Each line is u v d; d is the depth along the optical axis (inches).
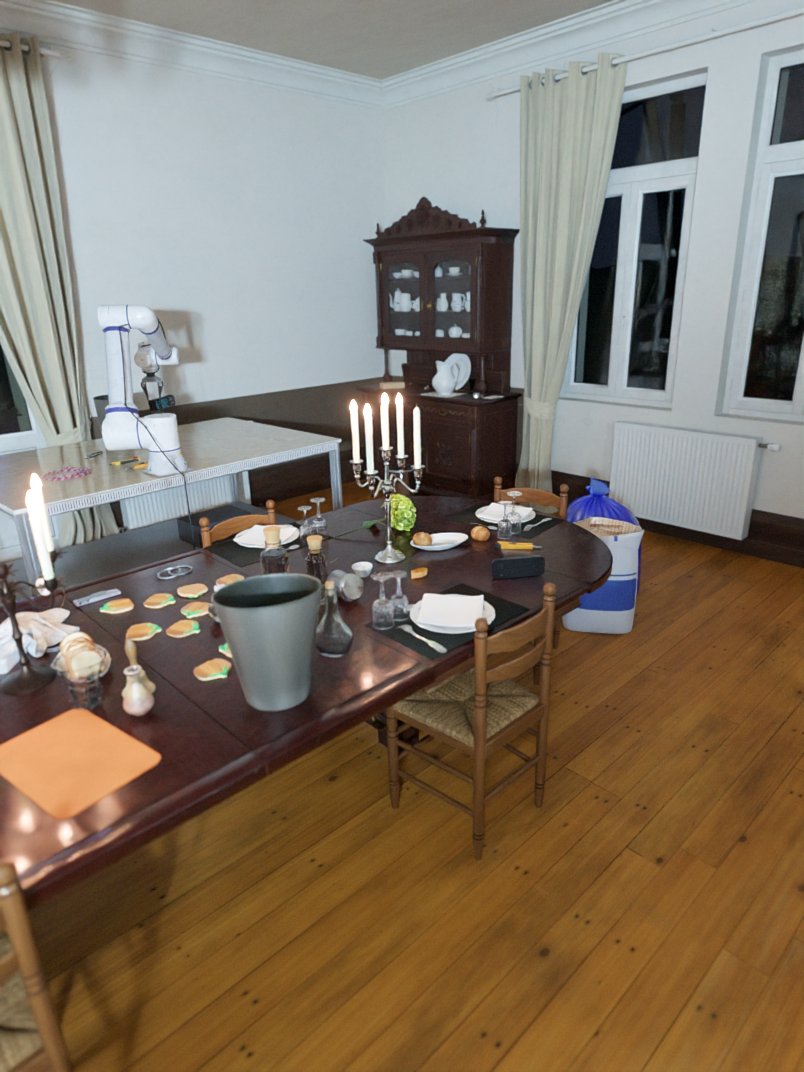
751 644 137.11
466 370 226.40
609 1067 63.84
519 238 207.72
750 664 130.00
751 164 160.78
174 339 200.96
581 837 90.46
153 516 202.99
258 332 219.50
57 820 54.32
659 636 141.19
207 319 206.59
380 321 238.27
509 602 89.36
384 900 81.95
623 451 194.48
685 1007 68.93
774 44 149.47
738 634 141.11
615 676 127.27
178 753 61.87
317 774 103.64
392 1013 69.13
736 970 72.48
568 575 97.39
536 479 215.13
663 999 69.75
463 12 169.23
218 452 157.12
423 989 71.41
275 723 65.79
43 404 172.64
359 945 76.41
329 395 244.95
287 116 209.31
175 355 160.07
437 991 71.17
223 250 205.05
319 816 95.34
